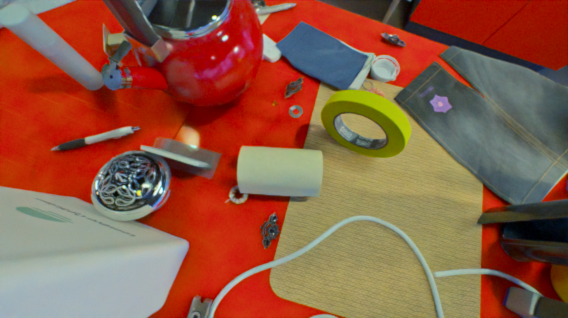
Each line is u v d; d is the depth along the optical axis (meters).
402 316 0.317
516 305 0.311
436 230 0.352
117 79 0.235
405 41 0.457
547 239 0.343
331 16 0.468
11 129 0.375
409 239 0.340
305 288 0.322
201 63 0.270
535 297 0.298
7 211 0.185
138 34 0.231
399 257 0.339
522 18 1.251
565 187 0.383
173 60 0.266
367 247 0.341
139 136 0.380
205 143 0.381
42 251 0.138
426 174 0.377
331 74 0.413
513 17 1.263
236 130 0.389
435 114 0.406
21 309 0.116
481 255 0.347
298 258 0.333
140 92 0.403
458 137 0.395
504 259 0.347
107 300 0.185
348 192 0.363
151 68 0.272
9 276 0.106
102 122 0.384
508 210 0.323
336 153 0.381
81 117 0.385
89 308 0.167
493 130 0.401
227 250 0.336
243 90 0.339
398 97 0.412
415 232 0.350
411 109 0.404
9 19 0.273
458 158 0.384
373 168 0.376
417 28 1.575
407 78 0.433
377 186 0.368
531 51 1.377
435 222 0.355
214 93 0.306
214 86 0.296
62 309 0.143
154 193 0.298
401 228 0.351
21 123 0.378
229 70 0.289
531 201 0.369
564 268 0.320
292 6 0.466
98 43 0.428
